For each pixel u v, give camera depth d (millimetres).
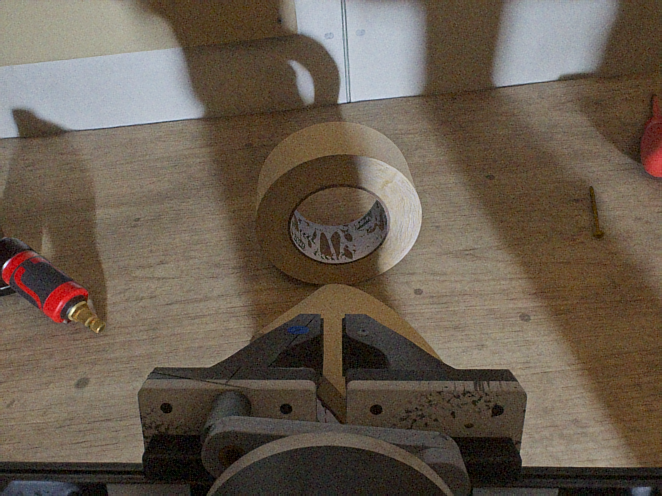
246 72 665
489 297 416
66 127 702
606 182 517
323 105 703
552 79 697
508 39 657
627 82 673
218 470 106
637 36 664
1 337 428
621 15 645
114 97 677
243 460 98
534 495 113
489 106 656
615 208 486
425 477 94
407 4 621
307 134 382
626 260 434
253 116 690
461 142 597
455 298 418
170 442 122
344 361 180
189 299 443
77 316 416
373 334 175
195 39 618
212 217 528
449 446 105
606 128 593
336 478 85
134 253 496
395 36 646
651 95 642
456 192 525
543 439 324
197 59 650
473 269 441
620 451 314
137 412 364
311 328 181
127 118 699
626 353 366
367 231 435
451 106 664
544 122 615
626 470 120
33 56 620
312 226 449
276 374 127
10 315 447
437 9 627
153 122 705
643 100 634
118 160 632
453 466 100
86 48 618
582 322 390
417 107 670
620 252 442
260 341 169
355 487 84
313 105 702
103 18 596
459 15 633
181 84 671
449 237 475
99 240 515
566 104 643
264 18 607
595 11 640
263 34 619
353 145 364
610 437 322
